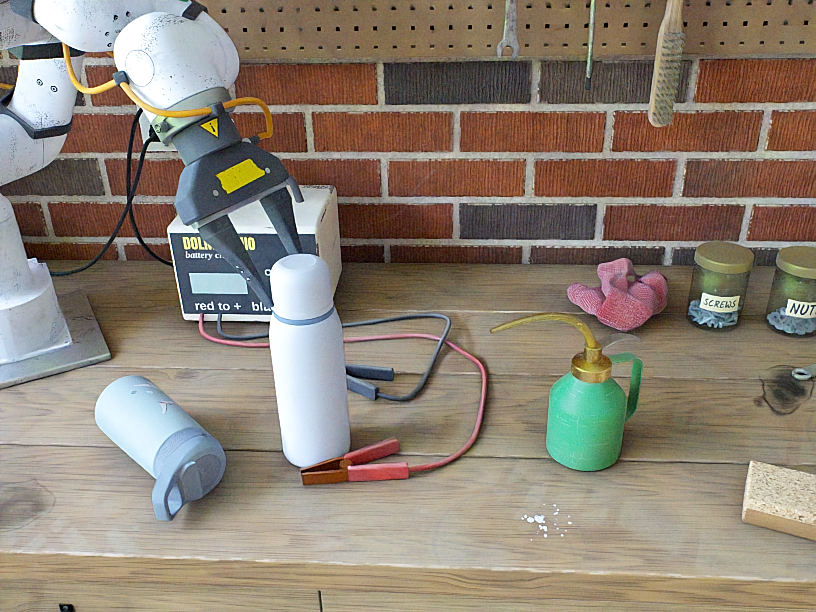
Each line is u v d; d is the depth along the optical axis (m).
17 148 0.967
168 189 1.231
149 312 1.140
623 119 1.130
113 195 1.243
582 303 1.081
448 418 0.906
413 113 1.147
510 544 0.737
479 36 1.070
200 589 0.783
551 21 1.054
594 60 1.097
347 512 0.779
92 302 1.170
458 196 1.205
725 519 0.759
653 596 0.715
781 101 1.104
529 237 1.227
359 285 1.197
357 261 1.269
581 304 1.083
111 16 0.733
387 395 0.931
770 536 0.738
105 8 0.726
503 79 1.115
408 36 1.076
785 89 1.096
